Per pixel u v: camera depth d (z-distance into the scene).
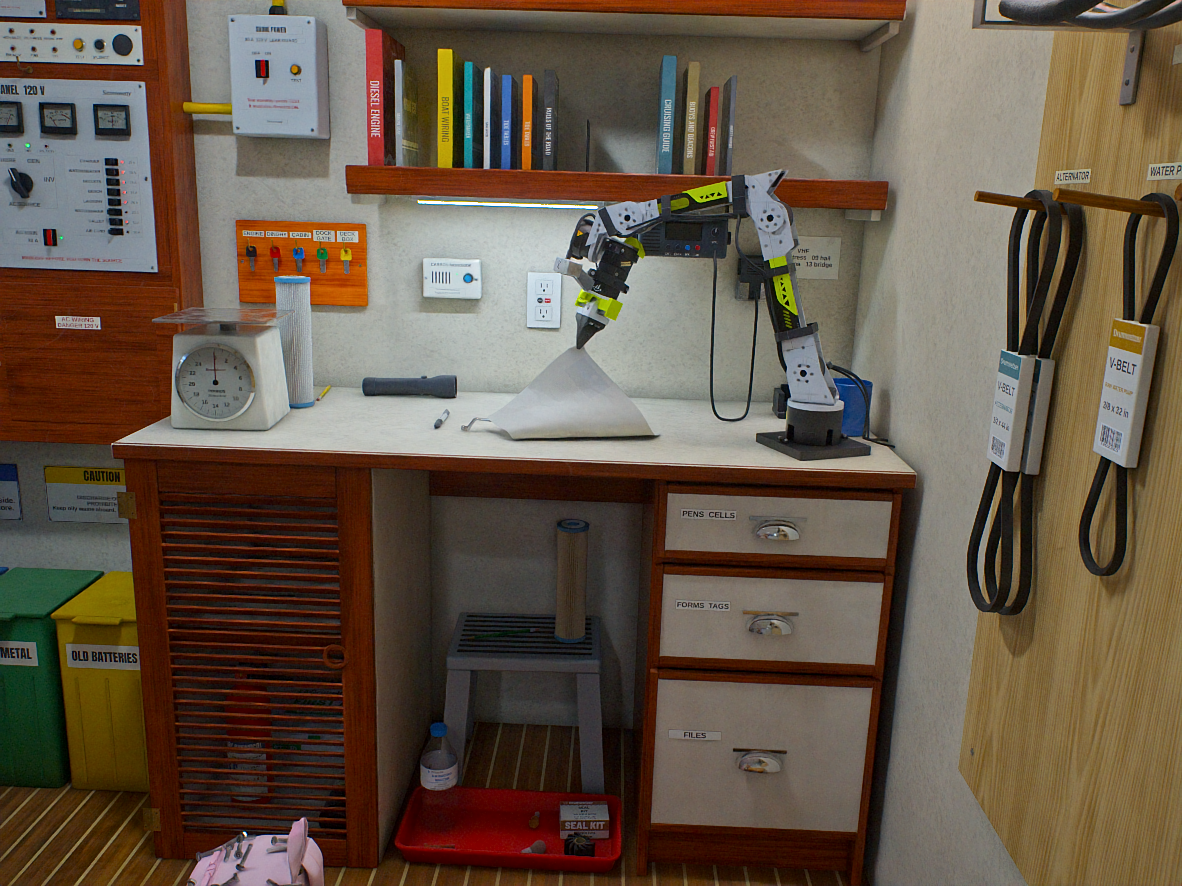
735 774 1.724
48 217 1.956
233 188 2.040
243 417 1.704
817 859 1.818
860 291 2.031
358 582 1.660
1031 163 1.211
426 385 2.029
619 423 1.711
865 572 1.640
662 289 2.060
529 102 1.788
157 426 1.723
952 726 1.411
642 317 2.075
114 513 2.209
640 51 1.955
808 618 1.654
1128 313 0.913
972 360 1.385
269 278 2.066
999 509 1.188
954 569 1.426
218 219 2.056
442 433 1.737
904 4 1.702
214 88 1.996
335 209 2.043
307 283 1.871
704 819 1.746
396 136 1.808
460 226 2.043
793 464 1.602
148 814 1.774
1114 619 0.946
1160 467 0.877
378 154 1.817
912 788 1.579
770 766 1.695
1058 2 0.816
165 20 1.873
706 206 1.660
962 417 1.416
